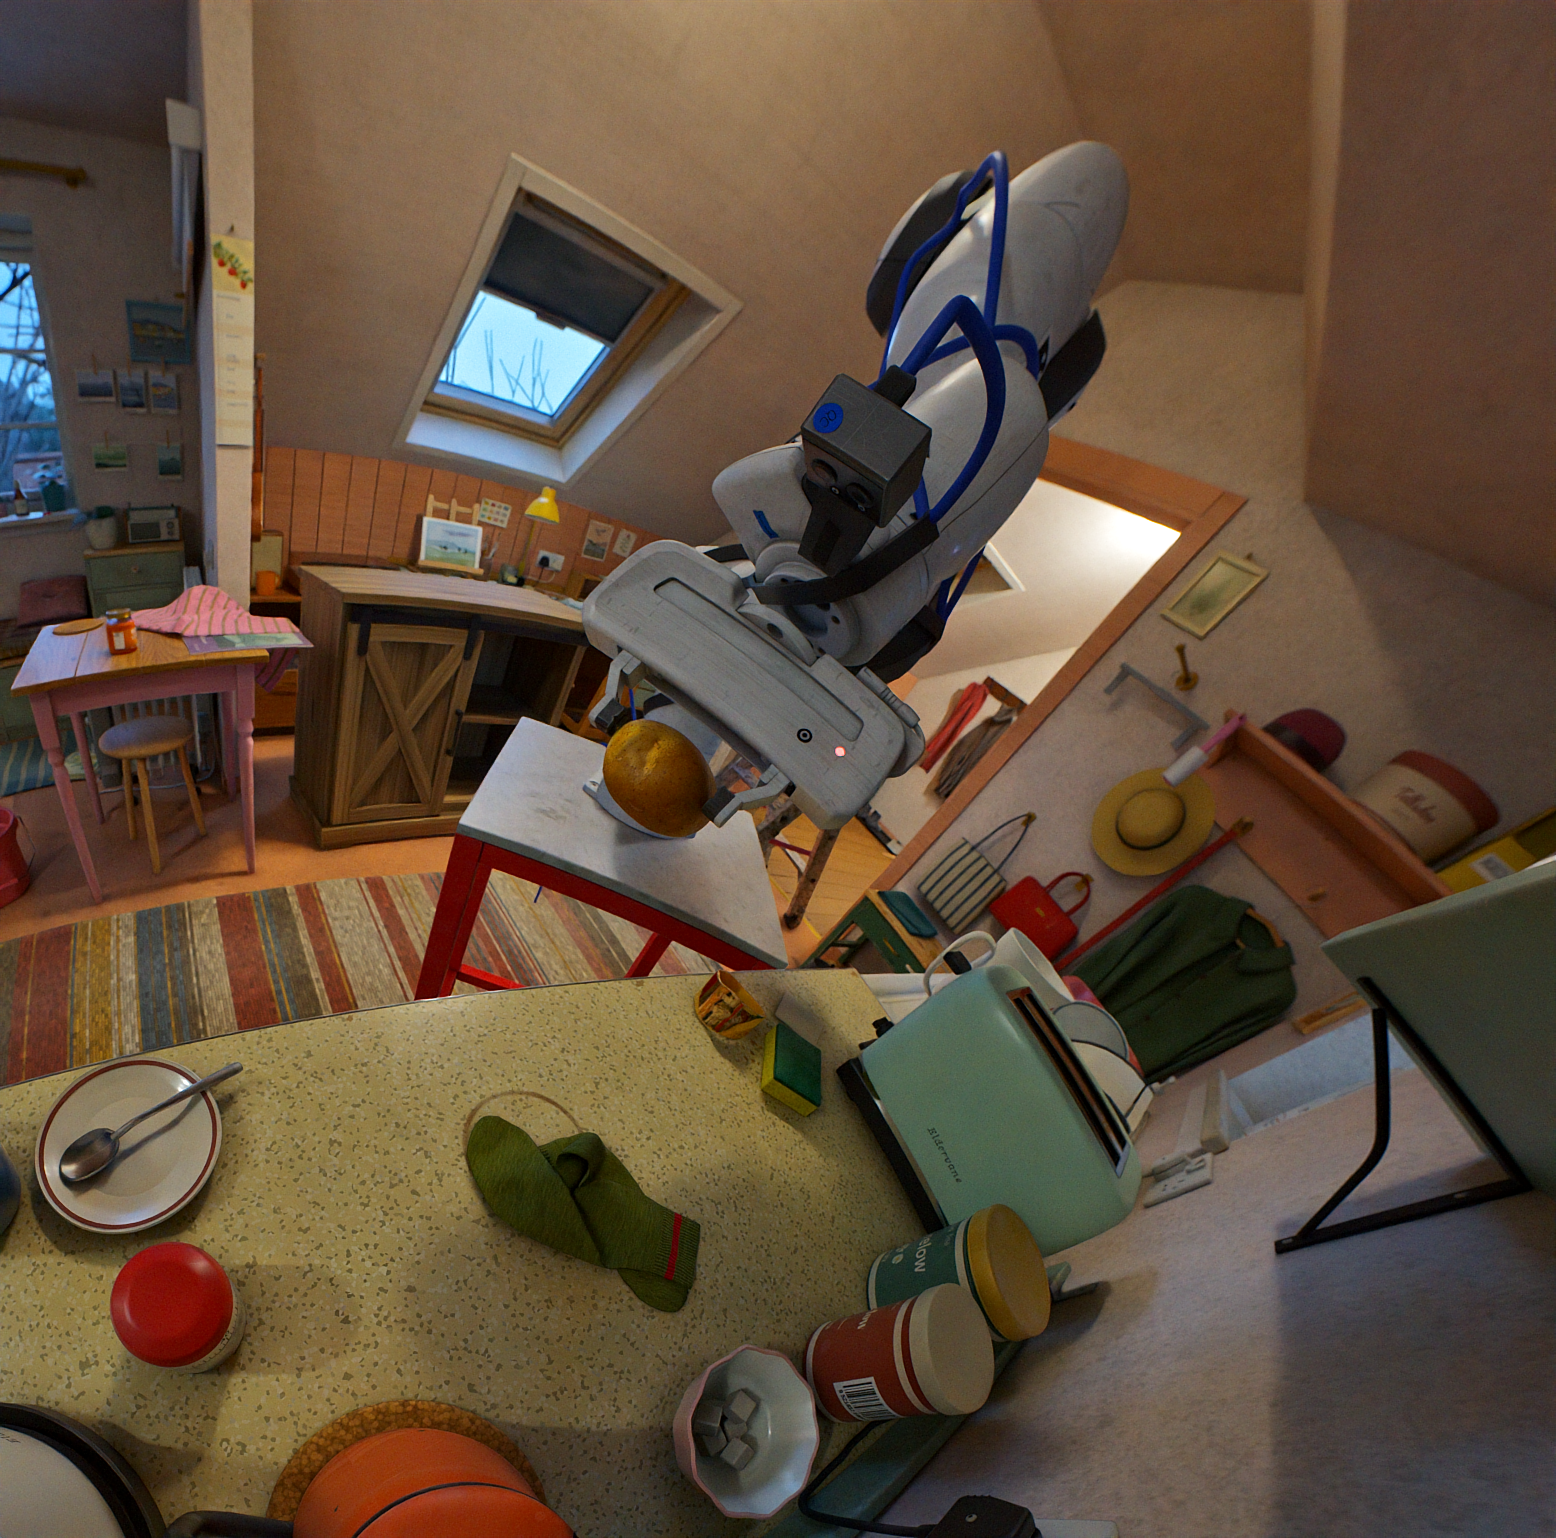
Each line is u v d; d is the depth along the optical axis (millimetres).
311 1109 375
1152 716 749
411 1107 391
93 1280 298
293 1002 1498
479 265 592
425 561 1647
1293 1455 92
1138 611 653
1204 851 742
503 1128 394
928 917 1739
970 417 94
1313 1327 124
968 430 97
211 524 1133
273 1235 334
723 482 151
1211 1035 852
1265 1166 276
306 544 1601
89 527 1337
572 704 2457
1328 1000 550
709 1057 476
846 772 211
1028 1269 298
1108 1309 300
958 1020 367
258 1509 266
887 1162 478
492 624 1230
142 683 1000
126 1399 275
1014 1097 333
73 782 1816
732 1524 305
